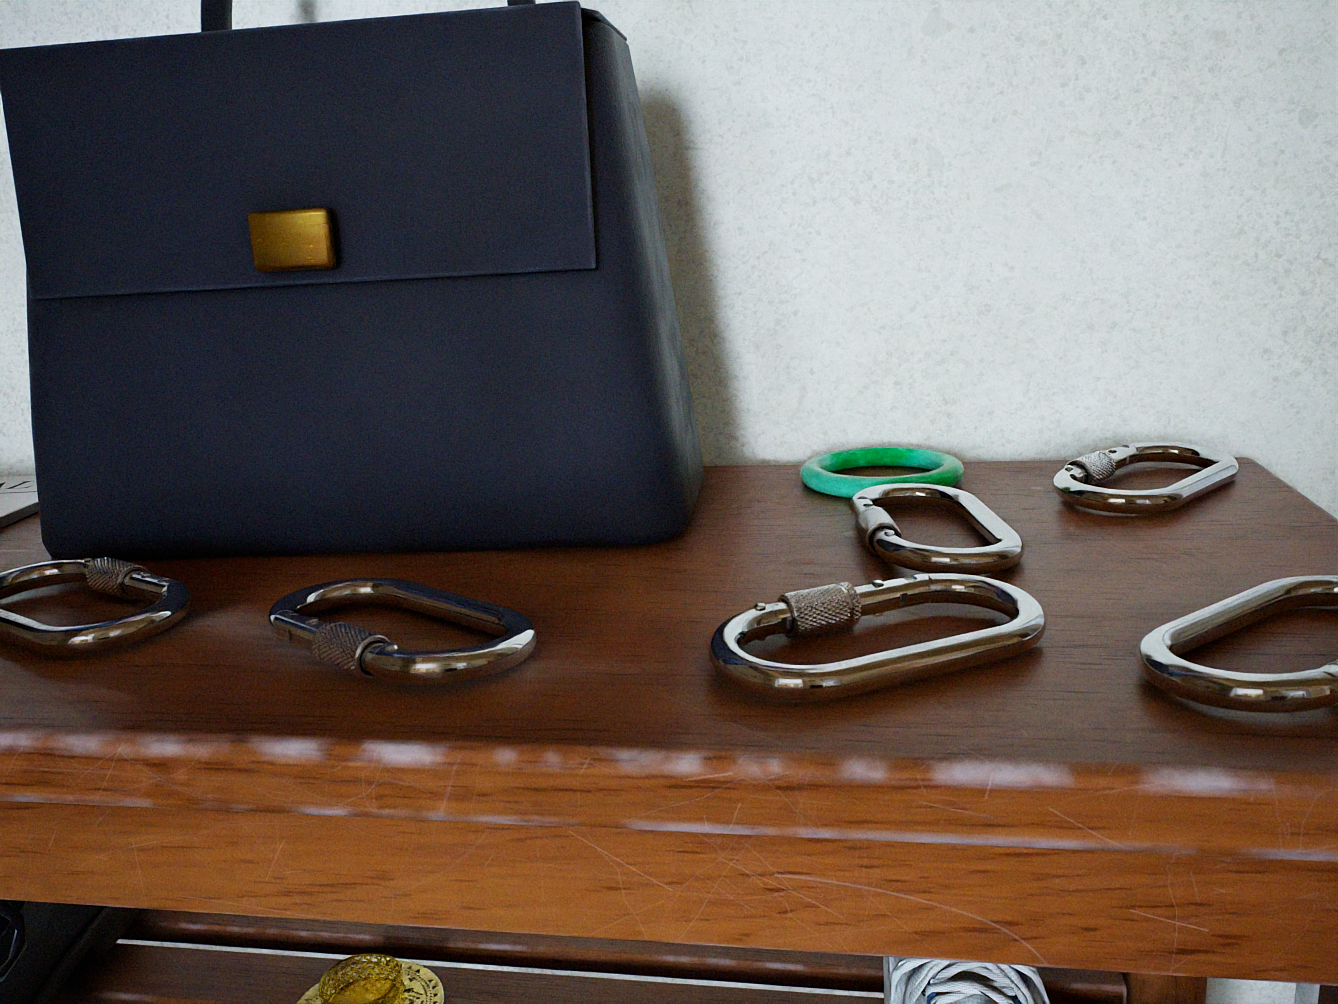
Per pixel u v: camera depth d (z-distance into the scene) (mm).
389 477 474
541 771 297
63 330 478
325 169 447
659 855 326
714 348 623
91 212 461
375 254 451
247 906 358
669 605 401
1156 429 592
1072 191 569
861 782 282
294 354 469
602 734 305
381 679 351
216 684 354
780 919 325
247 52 442
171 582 420
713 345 622
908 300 597
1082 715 299
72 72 451
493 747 302
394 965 613
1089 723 294
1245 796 265
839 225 594
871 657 319
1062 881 306
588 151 435
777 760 287
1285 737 281
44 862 369
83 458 488
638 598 410
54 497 493
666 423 469
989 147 571
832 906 320
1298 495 490
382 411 468
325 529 481
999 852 307
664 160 601
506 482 468
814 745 291
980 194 577
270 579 459
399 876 345
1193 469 545
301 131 445
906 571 422
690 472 504
